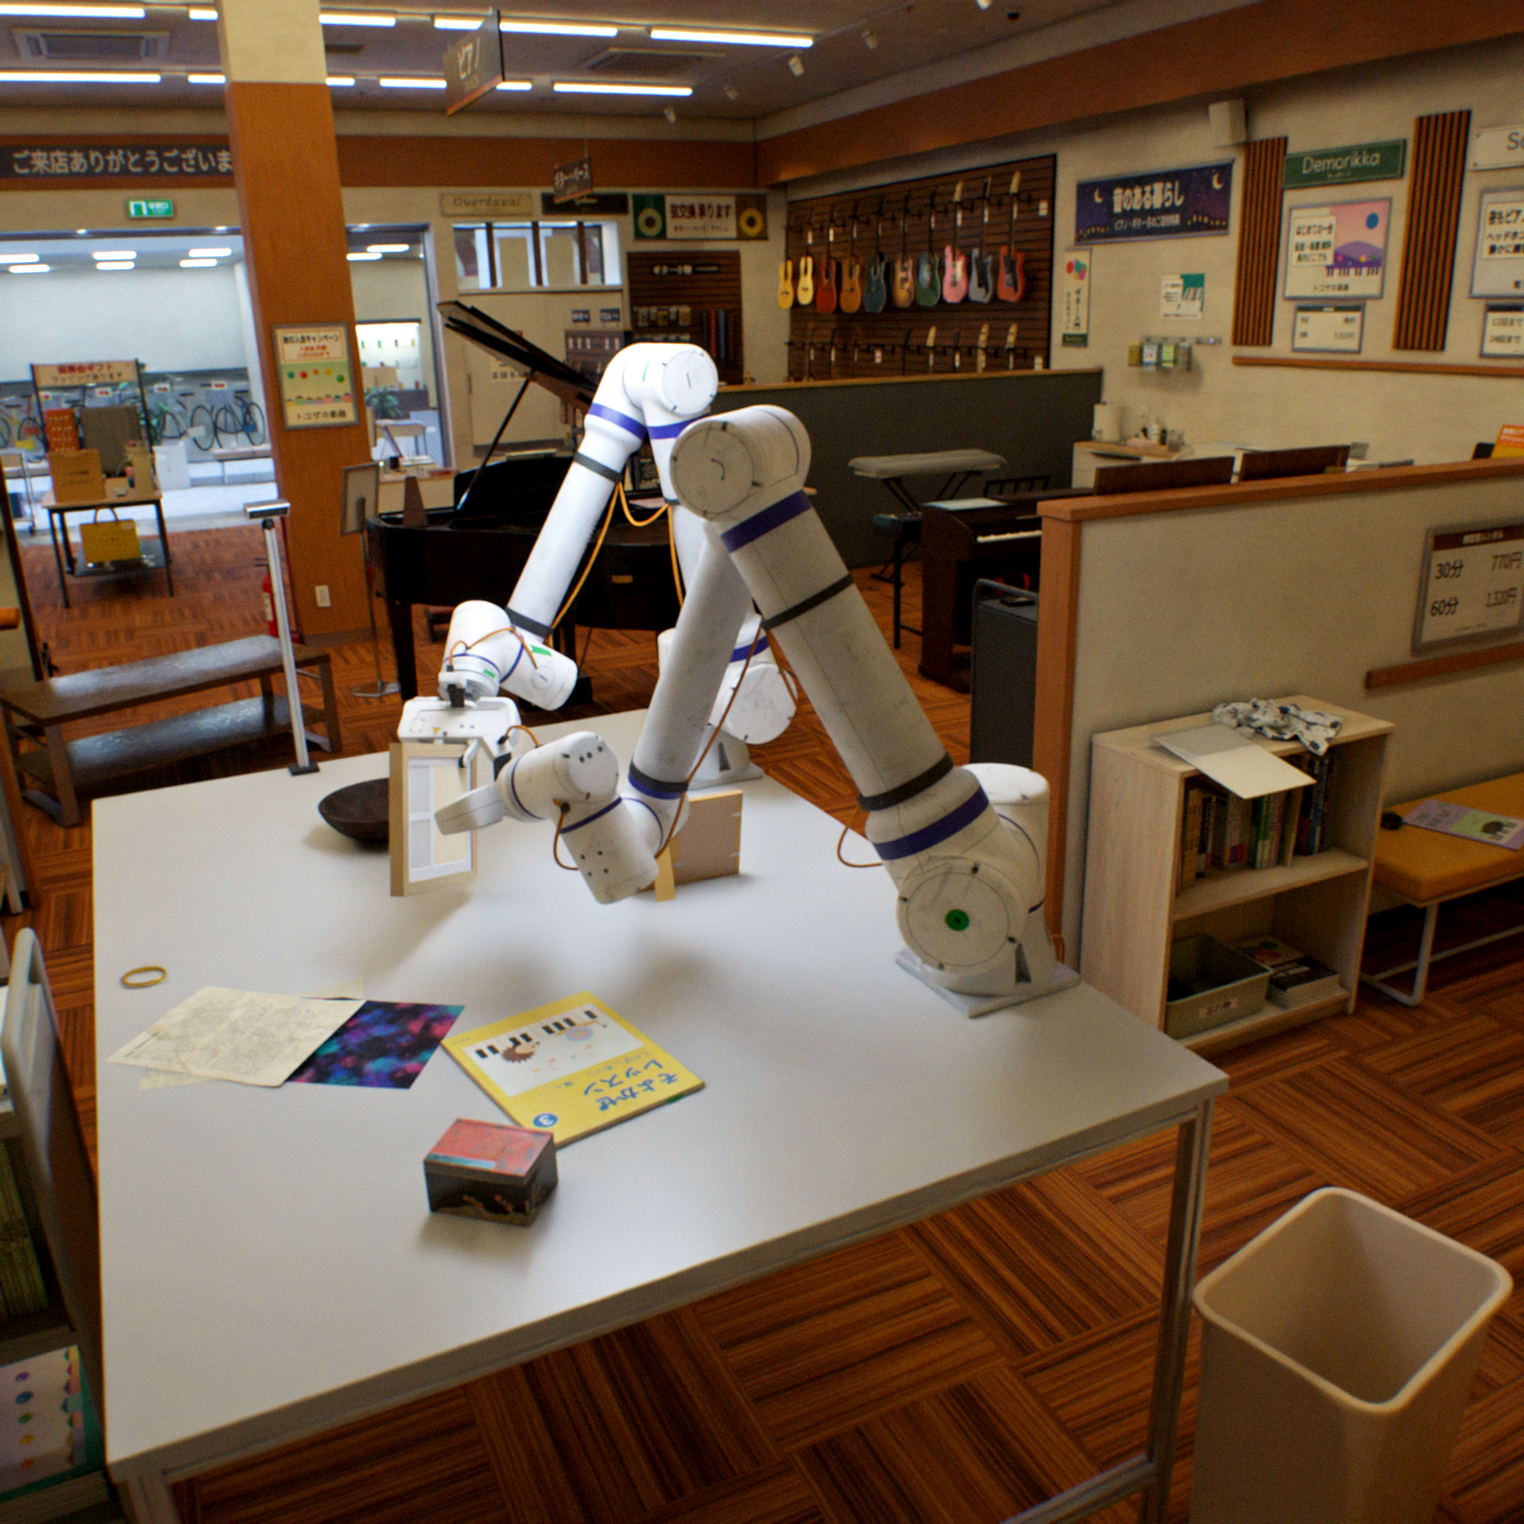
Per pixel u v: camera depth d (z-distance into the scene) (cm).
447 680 213.4
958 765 537.7
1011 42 961.0
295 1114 162.6
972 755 485.3
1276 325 829.5
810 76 1111.3
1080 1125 155.9
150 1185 149.5
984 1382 229.1
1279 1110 303.3
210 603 899.8
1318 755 327.9
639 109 1263.7
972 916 159.8
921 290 1152.3
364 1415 123.4
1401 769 371.2
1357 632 347.2
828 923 209.3
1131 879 311.9
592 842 178.6
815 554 156.3
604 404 238.7
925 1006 183.7
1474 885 334.4
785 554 155.3
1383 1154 285.9
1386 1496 172.0
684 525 237.7
